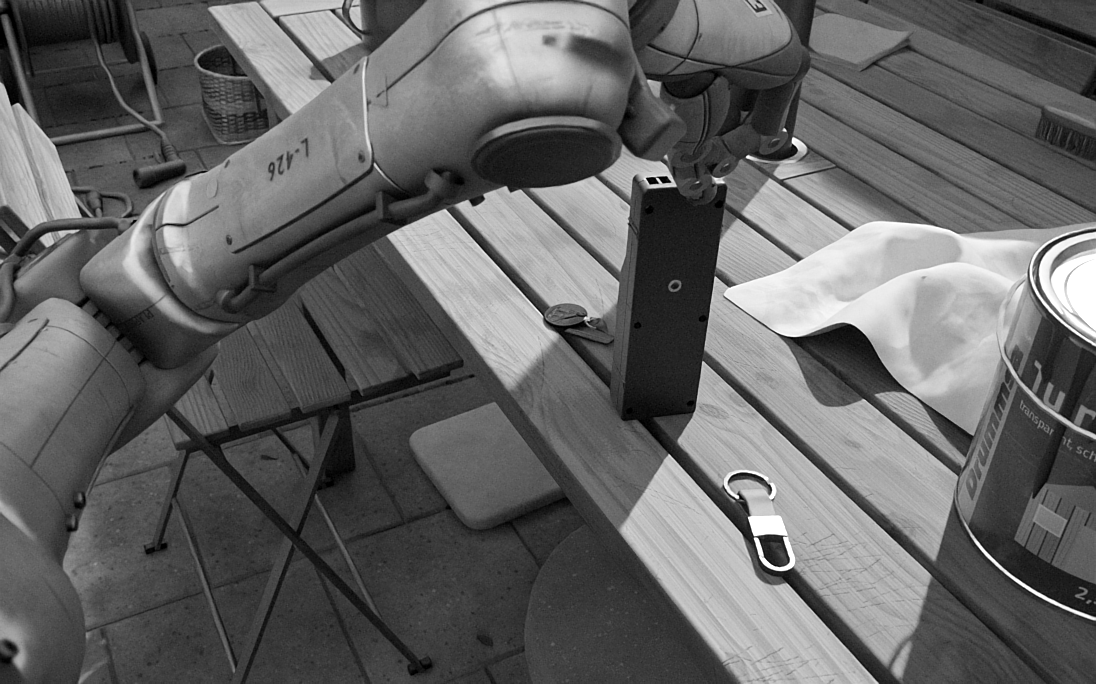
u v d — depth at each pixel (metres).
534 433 0.676
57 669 0.275
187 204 0.476
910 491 0.631
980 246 0.791
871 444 0.665
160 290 0.484
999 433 0.561
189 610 1.487
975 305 0.710
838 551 0.589
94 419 0.417
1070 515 0.528
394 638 1.344
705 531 0.599
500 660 1.435
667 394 0.673
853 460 0.653
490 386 0.730
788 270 0.831
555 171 0.348
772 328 0.768
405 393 1.903
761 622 0.547
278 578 1.210
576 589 1.444
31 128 1.161
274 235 0.432
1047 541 0.544
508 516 1.631
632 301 0.625
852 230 0.900
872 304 0.720
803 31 0.942
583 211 0.911
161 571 1.545
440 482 1.674
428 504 1.670
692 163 0.521
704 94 0.465
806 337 0.761
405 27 0.365
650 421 0.686
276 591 1.217
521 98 0.323
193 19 3.539
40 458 0.353
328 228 0.416
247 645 1.262
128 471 1.719
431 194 0.366
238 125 2.720
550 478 1.683
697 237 0.608
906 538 0.600
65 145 2.719
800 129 1.063
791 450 0.659
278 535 1.609
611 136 0.332
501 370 0.721
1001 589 0.569
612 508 0.613
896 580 0.573
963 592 0.569
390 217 0.383
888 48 1.244
